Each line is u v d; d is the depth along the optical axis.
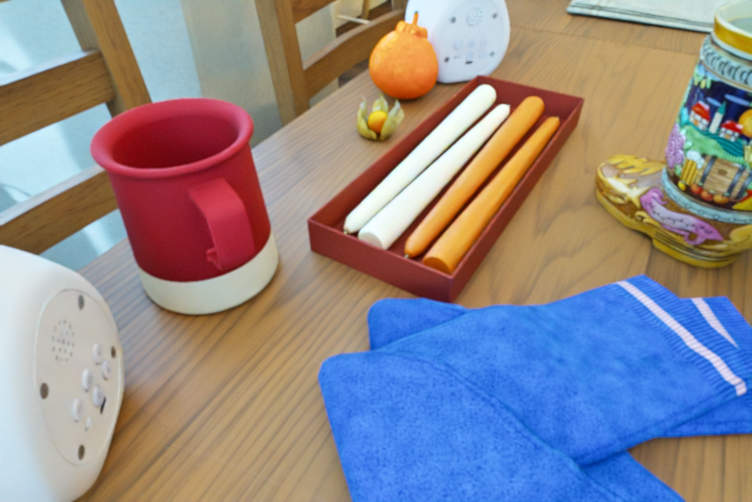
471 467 0.216
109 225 1.056
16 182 1.031
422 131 0.462
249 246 0.278
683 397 0.259
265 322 0.319
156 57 0.786
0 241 0.488
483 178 0.414
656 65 0.623
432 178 0.399
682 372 0.270
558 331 0.286
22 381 0.187
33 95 0.481
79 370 0.227
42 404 0.197
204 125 0.322
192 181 0.267
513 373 0.255
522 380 0.252
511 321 0.275
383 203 0.391
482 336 0.268
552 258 0.362
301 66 0.748
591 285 0.342
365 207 0.380
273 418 0.269
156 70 0.801
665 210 0.344
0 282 0.191
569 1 0.822
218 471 0.248
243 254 0.278
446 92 0.569
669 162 0.332
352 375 0.243
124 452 0.256
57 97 0.500
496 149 0.433
